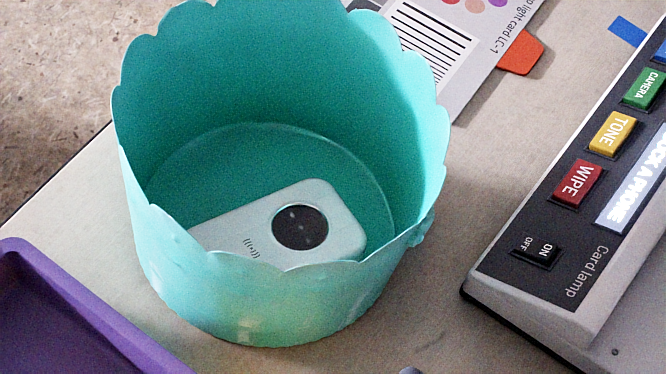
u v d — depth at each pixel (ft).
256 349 2.327
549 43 2.829
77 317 2.269
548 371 2.370
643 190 2.429
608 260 2.322
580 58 2.816
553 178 2.492
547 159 2.647
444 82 2.717
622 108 2.600
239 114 2.575
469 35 2.801
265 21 2.365
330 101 2.517
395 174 2.469
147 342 2.167
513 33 2.820
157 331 2.324
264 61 2.458
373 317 2.392
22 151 5.971
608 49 2.842
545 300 2.282
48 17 6.444
